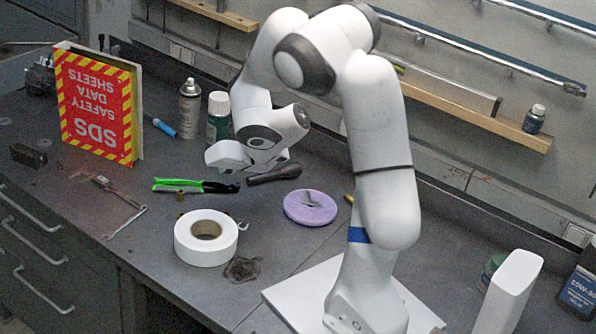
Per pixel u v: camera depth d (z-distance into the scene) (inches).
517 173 59.82
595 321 56.42
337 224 62.97
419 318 52.93
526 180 59.58
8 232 70.94
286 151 59.51
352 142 40.87
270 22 41.26
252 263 56.30
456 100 58.48
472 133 60.75
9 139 66.55
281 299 52.43
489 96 56.68
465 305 55.81
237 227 59.88
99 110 62.91
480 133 60.24
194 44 78.98
